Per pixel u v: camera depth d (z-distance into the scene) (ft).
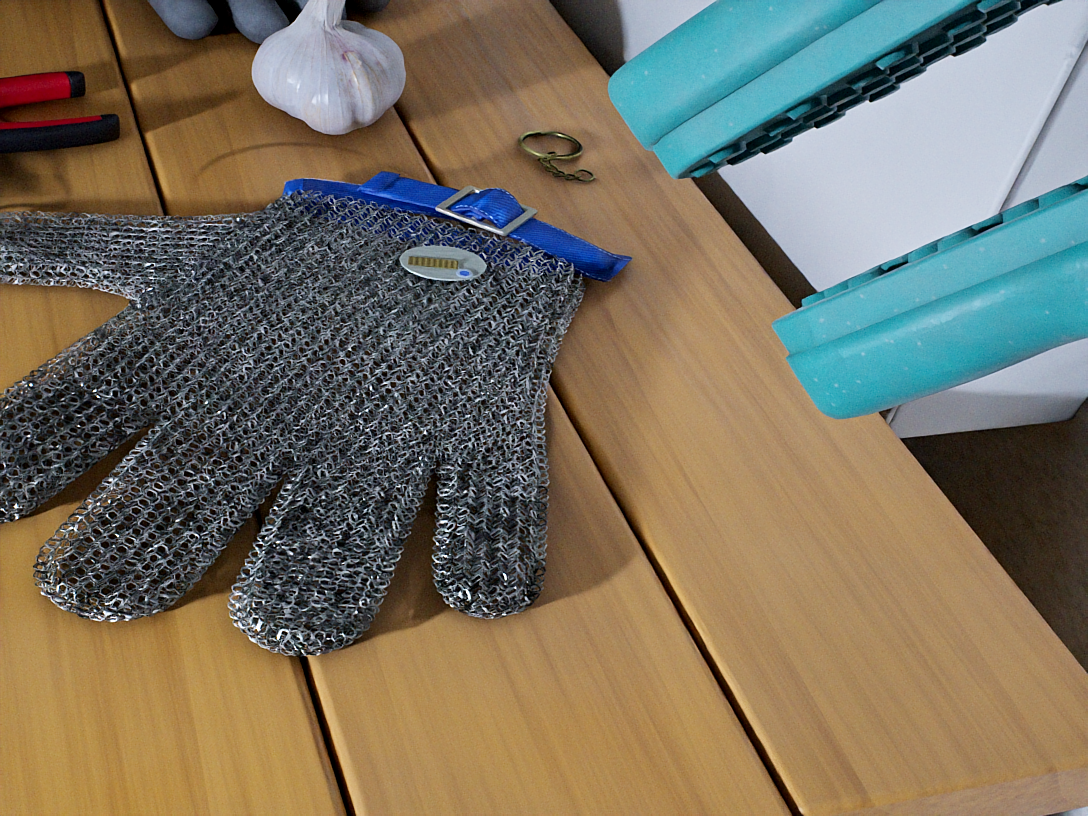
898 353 0.351
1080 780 1.299
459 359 1.539
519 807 1.160
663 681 1.280
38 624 1.239
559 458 1.491
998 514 2.016
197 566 1.313
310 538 1.358
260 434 1.452
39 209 1.715
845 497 1.502
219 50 2.079
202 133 1.896
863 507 1.493
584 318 1.687
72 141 1.808
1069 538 1.886
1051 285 0.316
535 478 1.425
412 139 1.976
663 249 1.823
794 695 1.286
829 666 1.318
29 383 1.455
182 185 1.795
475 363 1.538
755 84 0.346
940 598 1.405
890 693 1.303
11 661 1.206
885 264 0.368
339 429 1.473
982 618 1.391
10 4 2.105
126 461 1.383
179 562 1.303
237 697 1.207
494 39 2.220
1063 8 1.350
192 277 1.588
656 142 0.378
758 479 1.506
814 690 1.294
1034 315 0.324
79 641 1.231
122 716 1.178
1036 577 1.958
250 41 2.112
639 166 1.977
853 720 1.273
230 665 1.232
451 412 1.482
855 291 0.354
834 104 0.357
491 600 1.294
